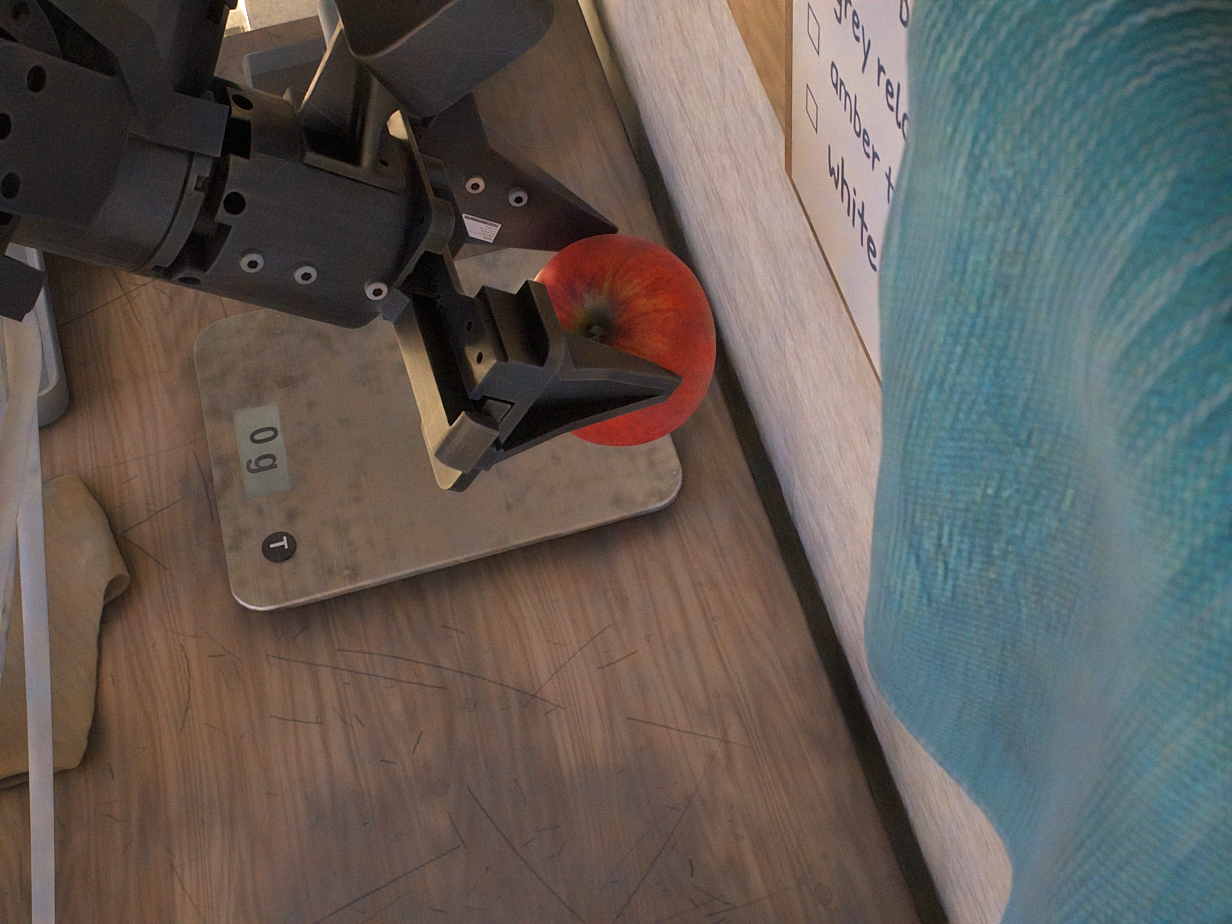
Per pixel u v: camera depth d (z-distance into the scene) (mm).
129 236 443
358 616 898
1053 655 174
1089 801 147
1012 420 159
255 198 452
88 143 398
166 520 944
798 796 820
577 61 1112
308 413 948
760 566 892
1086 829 148
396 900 811
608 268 540
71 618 907
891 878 794
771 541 899
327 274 471
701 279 1011
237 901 819
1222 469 115
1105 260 127
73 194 399
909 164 164
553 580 899
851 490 737
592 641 877
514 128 1085
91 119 397
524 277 987
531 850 818
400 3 433
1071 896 151
